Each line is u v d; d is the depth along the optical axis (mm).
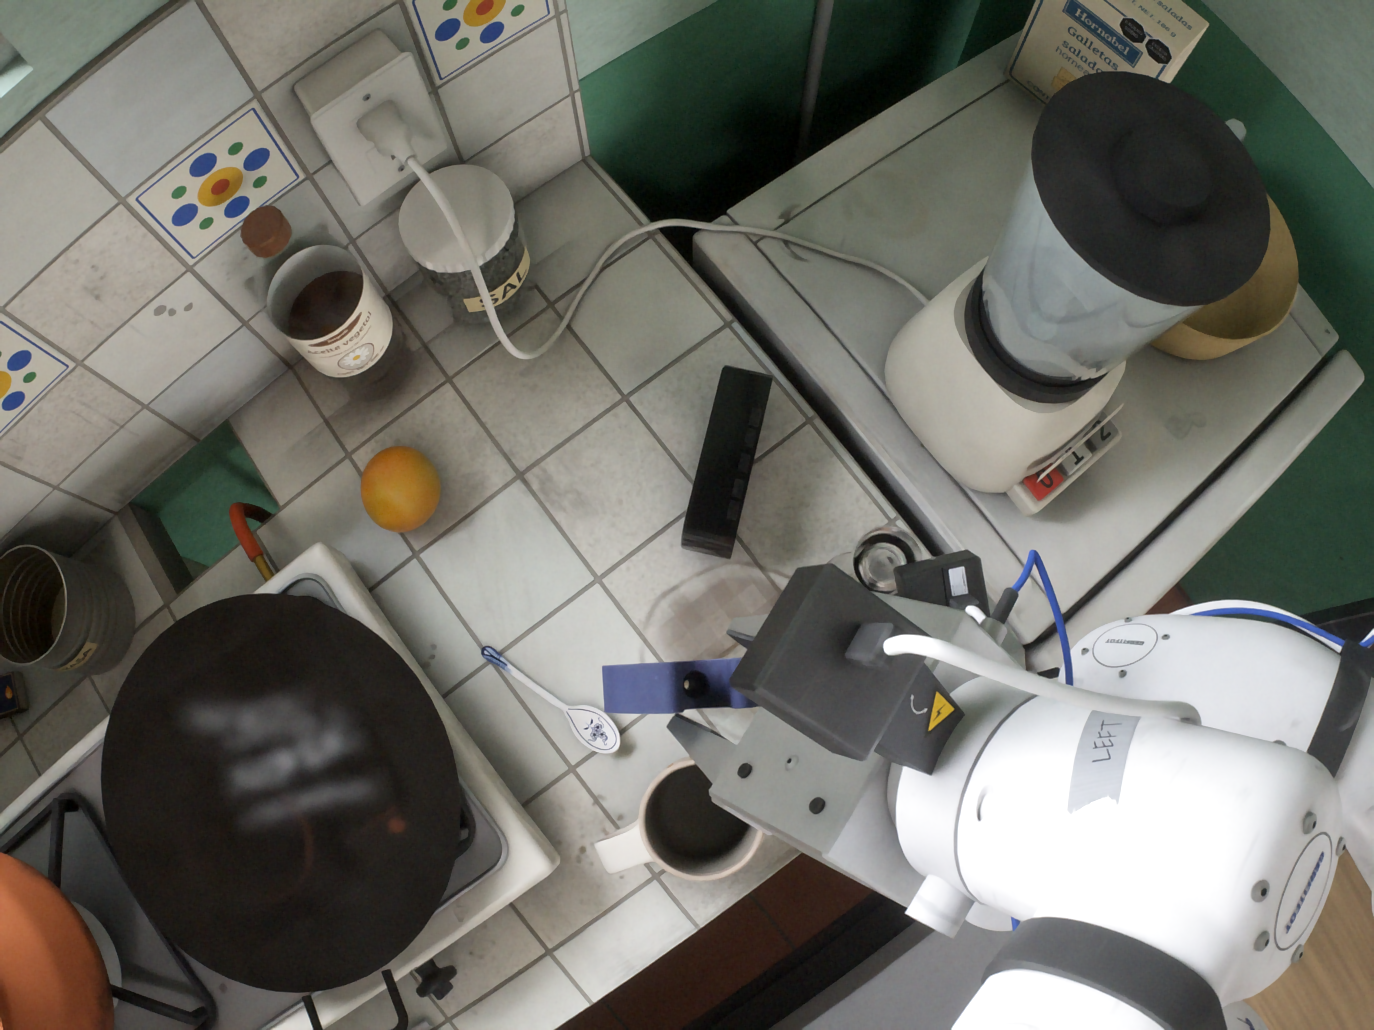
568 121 825
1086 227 479
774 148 1158
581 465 845
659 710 455
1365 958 714
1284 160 873
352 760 694
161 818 684
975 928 1322
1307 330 860
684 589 825
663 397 856
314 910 672
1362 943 717
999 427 716
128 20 438
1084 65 809
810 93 1056
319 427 853
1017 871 274
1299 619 424
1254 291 859
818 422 851
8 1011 498
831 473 843
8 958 520
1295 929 226
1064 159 487
